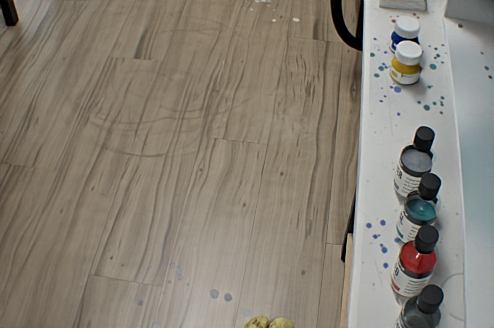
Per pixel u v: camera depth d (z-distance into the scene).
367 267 0.637
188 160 1.767
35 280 1.526
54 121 1.868
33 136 1.831
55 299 1.493
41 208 1.665
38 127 1.853
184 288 1.516
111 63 2.027
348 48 2.065
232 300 1.496
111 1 2.247
